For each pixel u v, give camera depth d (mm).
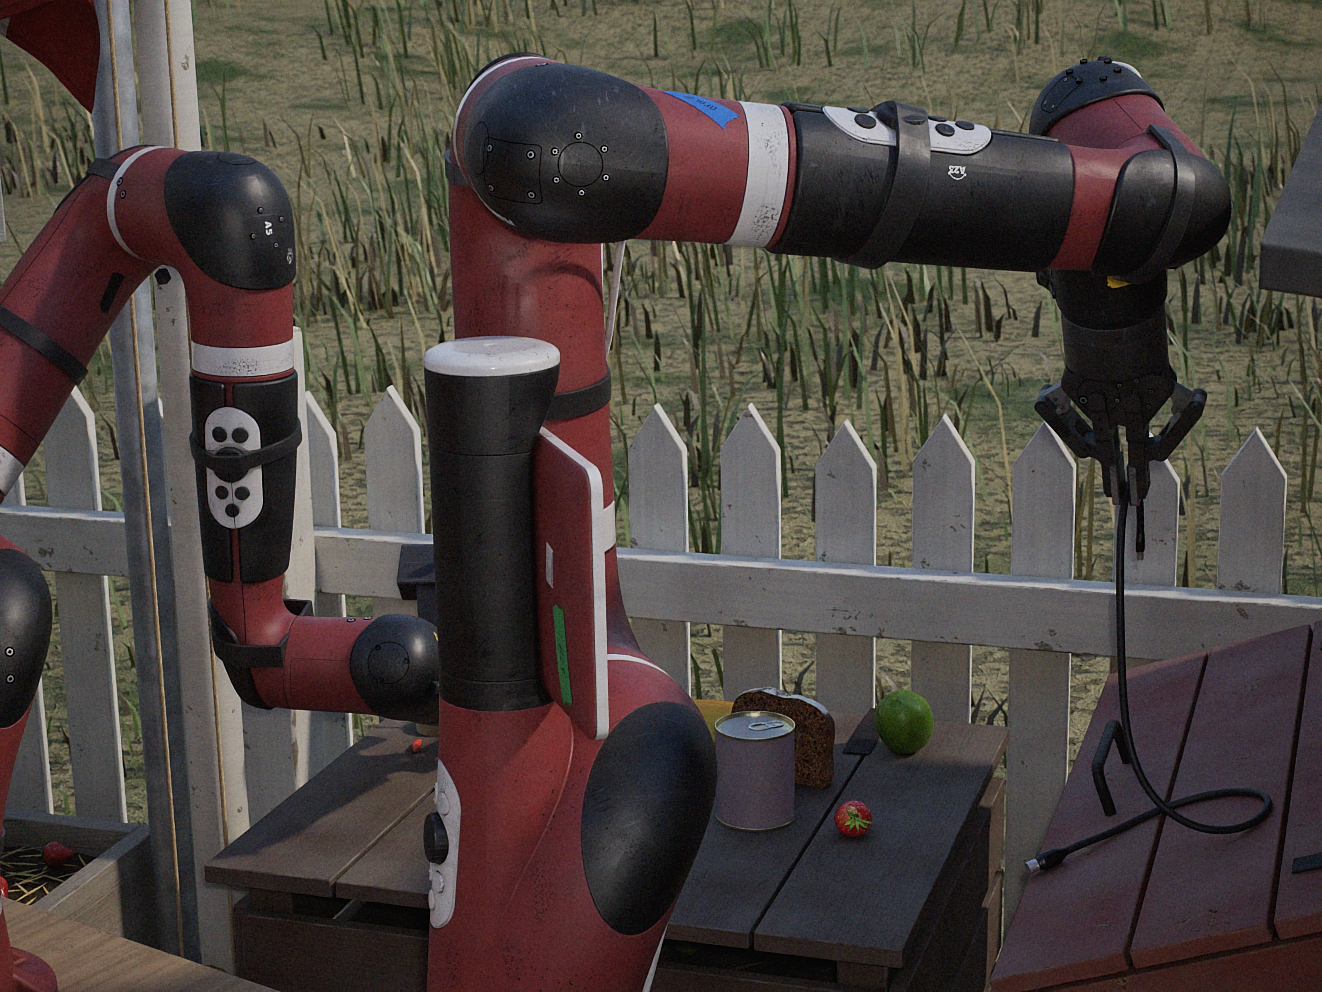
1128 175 1428
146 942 2744
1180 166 1447
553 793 1406
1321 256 1033
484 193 1375
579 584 1292
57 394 2011
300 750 2613
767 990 1936
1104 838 1809
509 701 1380
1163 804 1722
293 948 2076
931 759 2272
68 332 2009
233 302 1934
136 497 2584
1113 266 1455
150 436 2572
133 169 1997
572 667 1318
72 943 1977
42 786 2879
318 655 2019
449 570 1372
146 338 2549
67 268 2013
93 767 2848
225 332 1942
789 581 2454
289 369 1985
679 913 1939
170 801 2374
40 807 2888
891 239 1397
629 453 2521
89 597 2787
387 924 2406
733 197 1365
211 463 1966
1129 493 1739
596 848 1393
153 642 2627
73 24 2242
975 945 2253
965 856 2180
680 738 1432
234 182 1920
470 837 1401
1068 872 1775
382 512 2634
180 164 1955
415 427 2603
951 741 2319
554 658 1352
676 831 1405
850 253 1411
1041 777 2465
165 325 2262
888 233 1393
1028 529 2402
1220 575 2351
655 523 2532
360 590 2620
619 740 1422
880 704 2274
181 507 2306
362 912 2343
